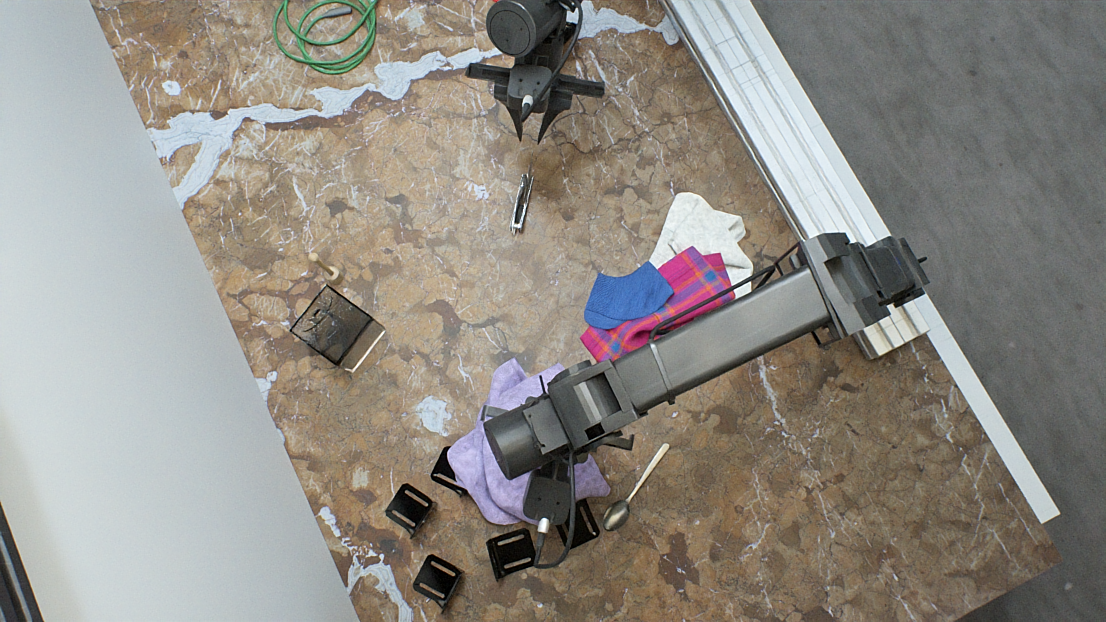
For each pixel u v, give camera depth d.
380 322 1.090
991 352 1.921
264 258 1.107
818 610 1.020
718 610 1.020
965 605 1.021
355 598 1.023
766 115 1.102
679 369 0.678
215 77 1.157
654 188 1.125
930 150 2.017
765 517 1.041
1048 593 1.819
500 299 1.096
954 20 2.083
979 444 1.058
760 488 1.048
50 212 0.731
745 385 1.073
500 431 0.744
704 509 1.043
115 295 0.779
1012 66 2.059
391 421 1.065
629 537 1.037
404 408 1.068
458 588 1.025
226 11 1.177
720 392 1.072
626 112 1.146
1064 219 1.983
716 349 0.671
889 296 0.725
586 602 1.022
